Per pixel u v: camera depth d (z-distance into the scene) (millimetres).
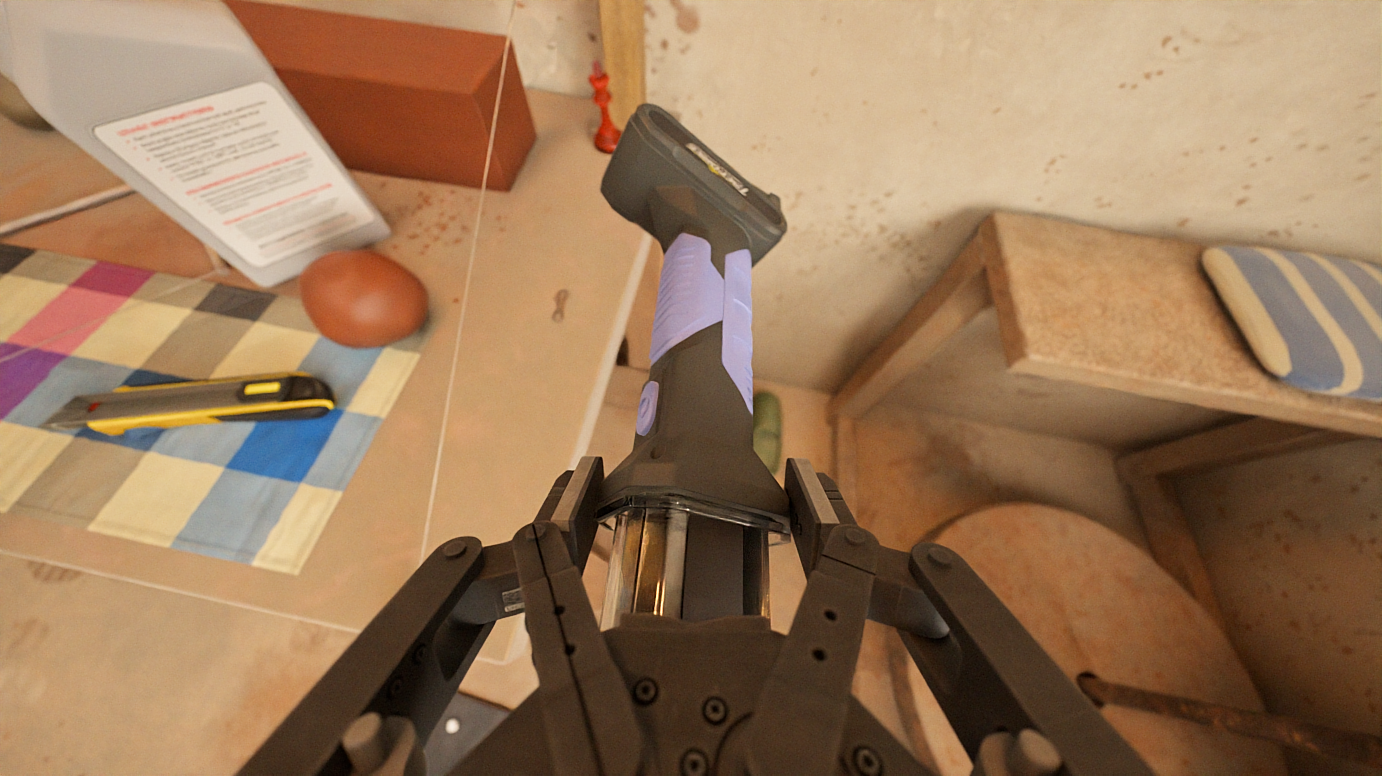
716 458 130
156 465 346
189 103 310
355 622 303
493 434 374
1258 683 938
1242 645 975
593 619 79
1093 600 891
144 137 308
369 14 595
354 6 589
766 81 575
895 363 913
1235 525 1027
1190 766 768
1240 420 1038
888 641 905
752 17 516
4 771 825
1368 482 840
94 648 922
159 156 320
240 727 873
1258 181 570
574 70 609
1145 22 456
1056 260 598
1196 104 510
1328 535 879
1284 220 608
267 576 313
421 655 82
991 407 1200
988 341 956
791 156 662
